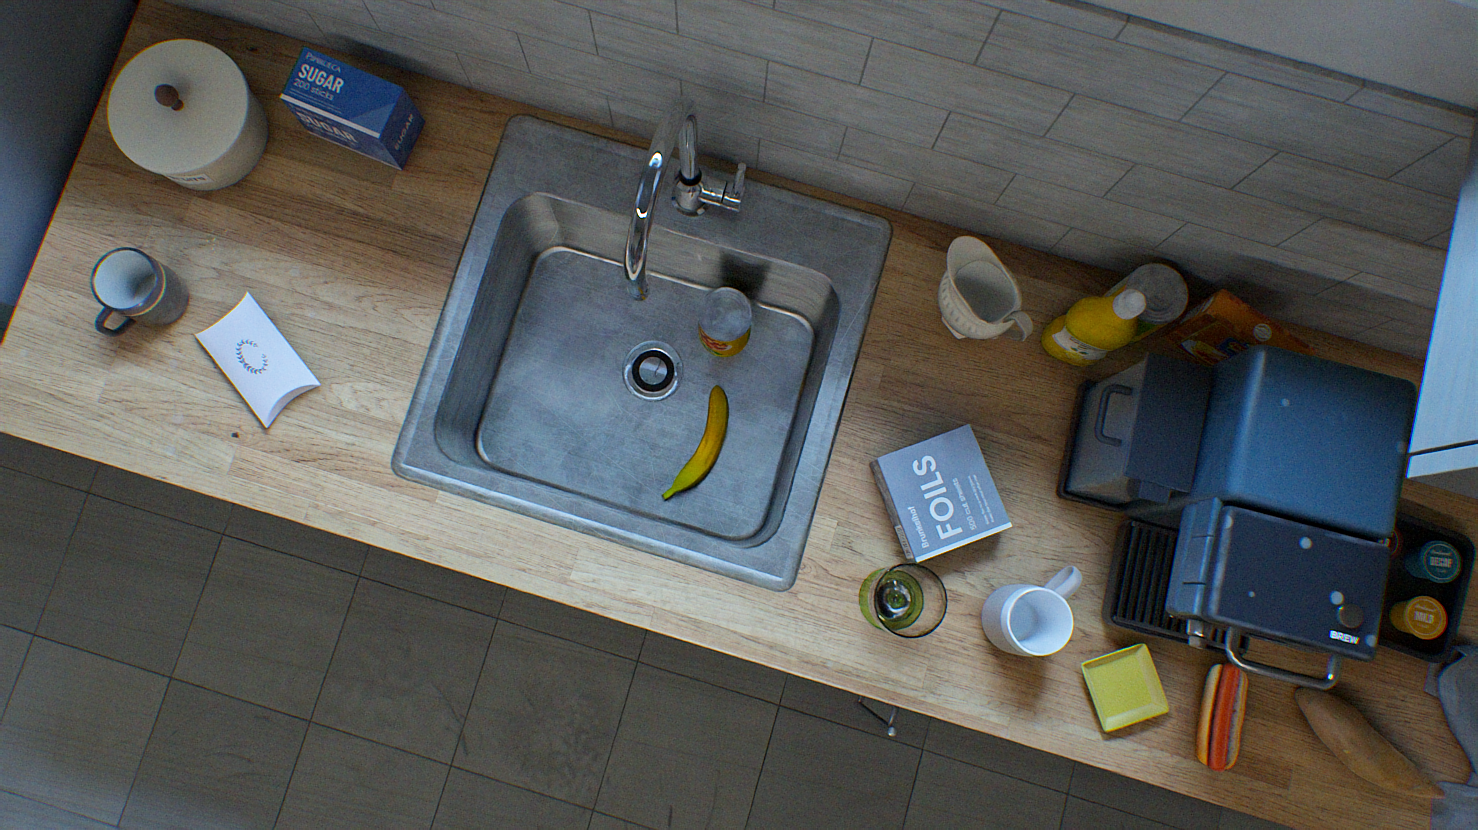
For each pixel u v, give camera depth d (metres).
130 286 1.386
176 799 2.181
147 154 1.338
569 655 2.227
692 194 1.350
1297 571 1.056
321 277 1.407
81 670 2.219
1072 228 1.319
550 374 1.562
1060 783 2.191
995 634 1.279
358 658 2.224
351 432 1.377
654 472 1.541
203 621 2.235
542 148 1.432
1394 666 1.336
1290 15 0.840
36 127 1.372
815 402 1.383
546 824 2.176
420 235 1.416
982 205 1.331
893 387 1.387
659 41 1.164
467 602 2.242
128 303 1.382
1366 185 1.030
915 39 1.013
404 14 1.285
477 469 1.370
